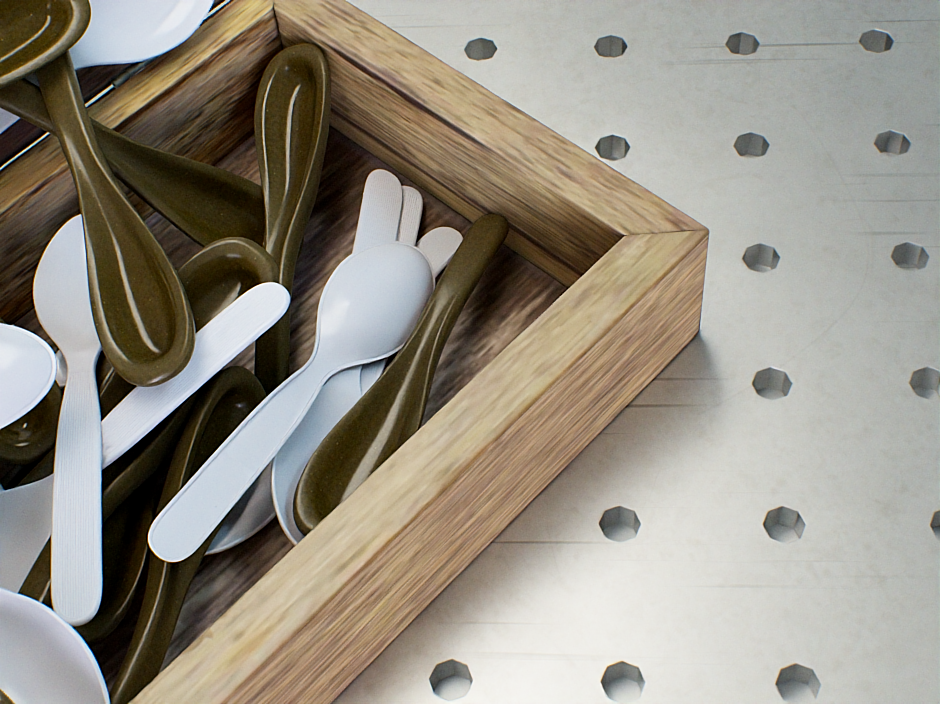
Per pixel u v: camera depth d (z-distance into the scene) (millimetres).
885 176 548
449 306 493
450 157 521
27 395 433
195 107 540
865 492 477
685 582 465
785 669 449
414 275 511
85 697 415
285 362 499
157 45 522
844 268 526
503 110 506
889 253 529
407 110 521
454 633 461
